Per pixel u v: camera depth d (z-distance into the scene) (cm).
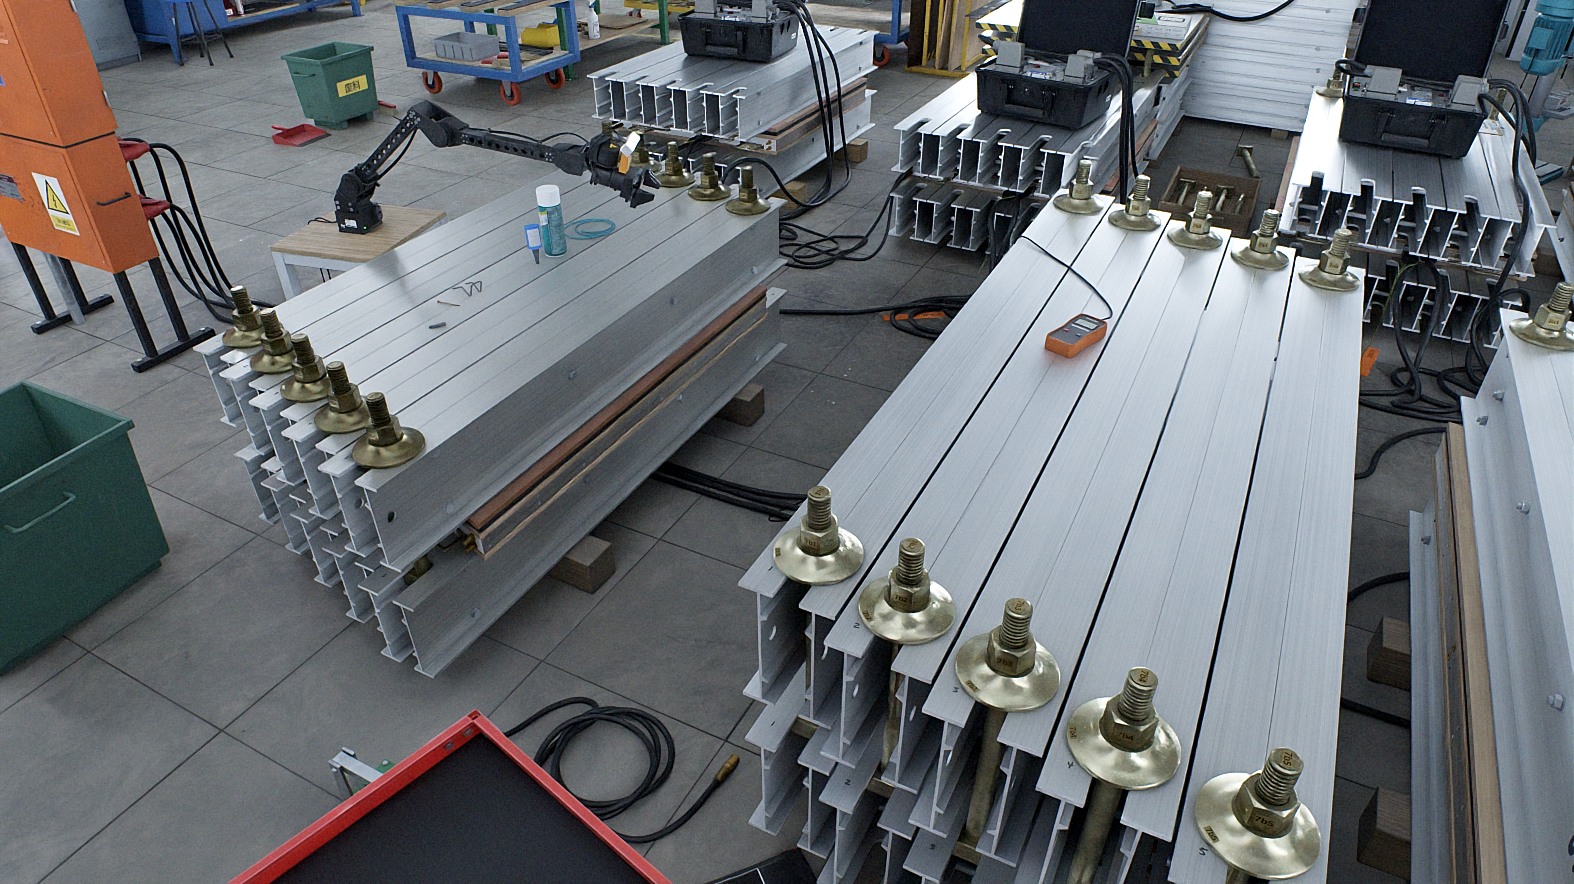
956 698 127.9
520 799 106.8
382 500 188.4
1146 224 259.0
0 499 207.7
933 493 164.2
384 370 218.2
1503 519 188.5
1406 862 179.5
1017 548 152.6
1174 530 156.0
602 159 250.6
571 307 243.5
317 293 251.0
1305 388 192.1
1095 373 196.8
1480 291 332.1
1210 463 171.2
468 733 112.0
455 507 208.1
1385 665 219.3
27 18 279.8
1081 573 147.7
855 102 504.6
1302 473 168.6
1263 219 238.1
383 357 223.1
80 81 297.8
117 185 316.7
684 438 286.6
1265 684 129.4
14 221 339.1
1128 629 138.0
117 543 238.3
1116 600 142.9
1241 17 518.5
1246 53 547.7
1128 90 380.9
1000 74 390.6
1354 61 367.7
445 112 265.8
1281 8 518.7
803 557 147.7
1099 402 187.8
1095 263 240.9
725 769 202.2
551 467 224.8
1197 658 133.4
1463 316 347.5
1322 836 110.5
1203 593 144.0
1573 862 120.9
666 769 202.4
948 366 199.1
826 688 157.7
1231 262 241.8
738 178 431.6
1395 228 331.4
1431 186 338.1
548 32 668.5
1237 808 110.5
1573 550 151.3
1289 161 413.6
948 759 136.2
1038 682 128.2
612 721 211.6
